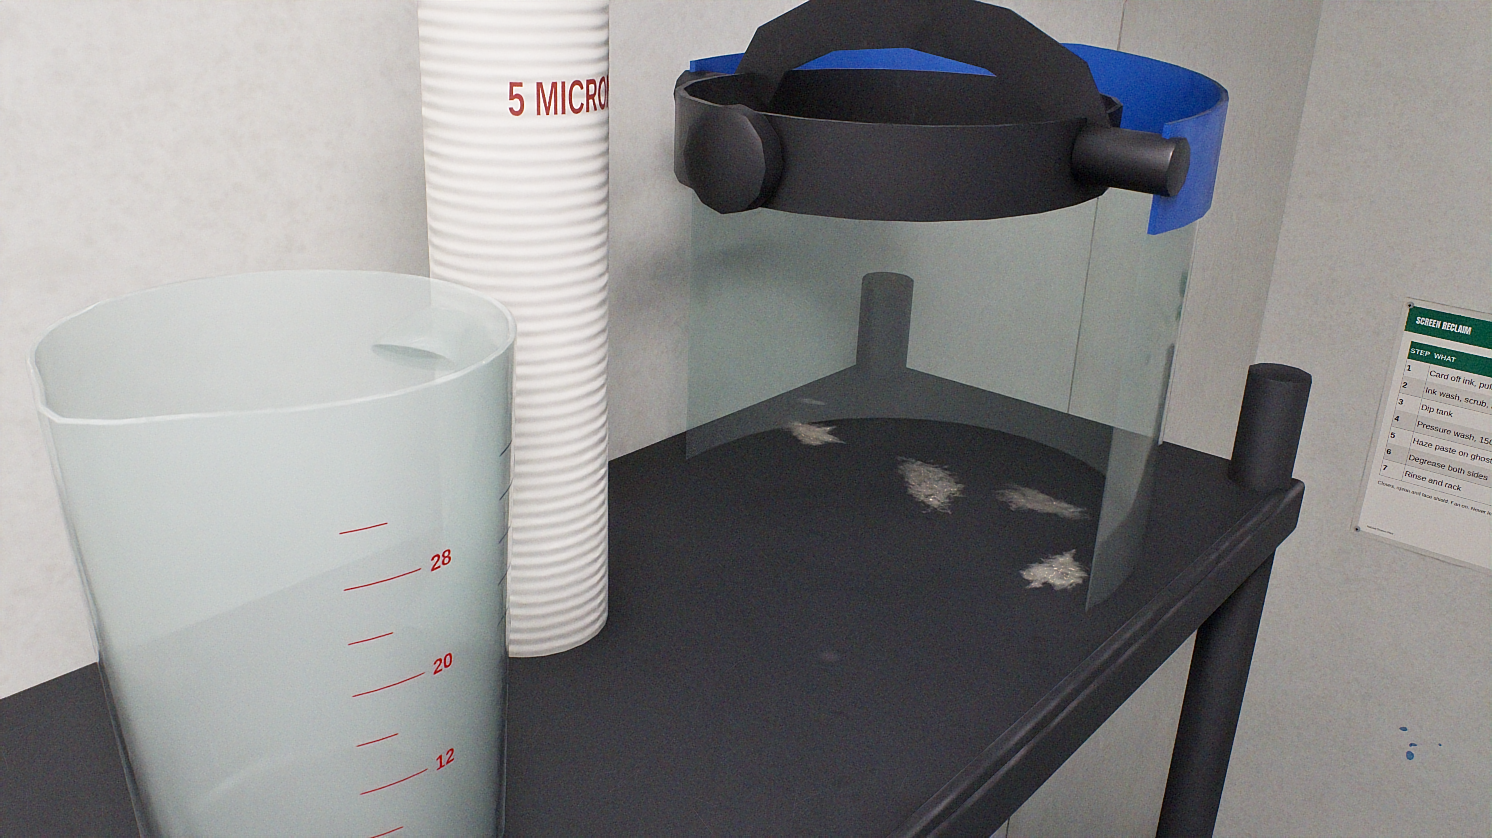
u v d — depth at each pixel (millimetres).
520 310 422
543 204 412
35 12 388
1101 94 543
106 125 415
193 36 429
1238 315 1426
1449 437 1401
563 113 404
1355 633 1531
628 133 604
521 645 468
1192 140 461
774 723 438
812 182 438
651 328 654
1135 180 453
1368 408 1454
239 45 443
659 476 629
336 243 495
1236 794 1690
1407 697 1509
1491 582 1414
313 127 474
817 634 495
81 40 401
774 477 634
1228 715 691
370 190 501
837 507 604
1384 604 1499
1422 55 1325
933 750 427
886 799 402
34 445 424
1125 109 610
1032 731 432
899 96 607
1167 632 528
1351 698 1554
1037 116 585
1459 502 1412
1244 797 1684
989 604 522
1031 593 533
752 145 427
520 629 466
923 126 427
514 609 463
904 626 503
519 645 468
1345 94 1384
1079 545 577
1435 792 1515
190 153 440
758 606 513
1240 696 691
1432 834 1530
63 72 400
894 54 645
